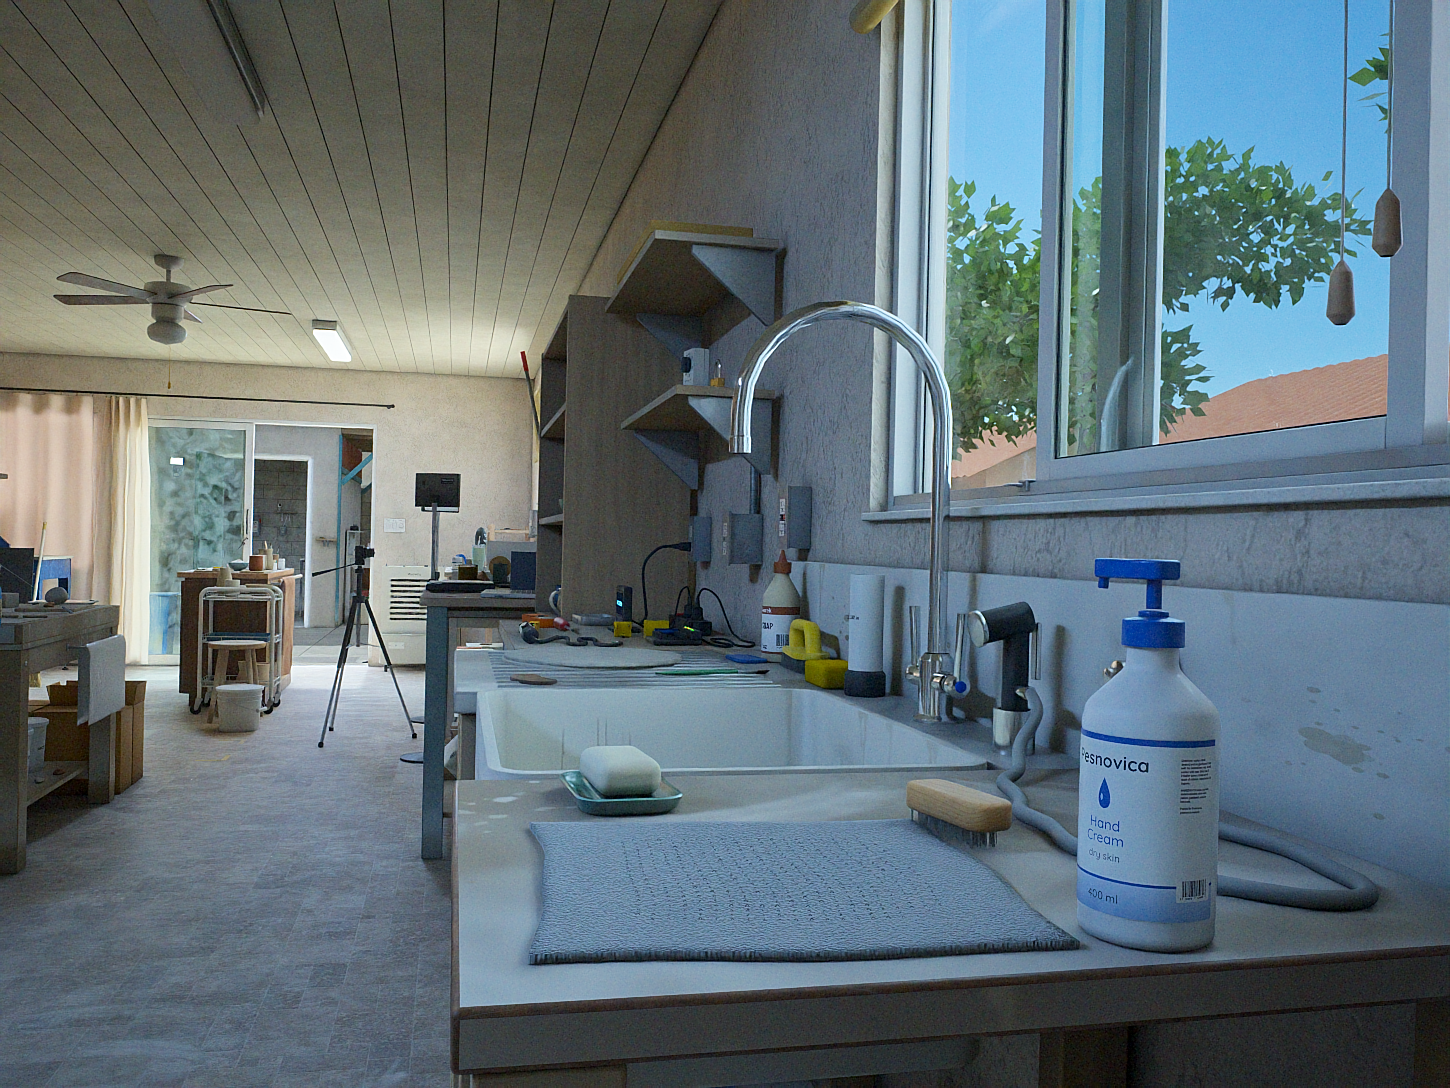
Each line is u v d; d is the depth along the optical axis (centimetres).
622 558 316.9
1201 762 62.2
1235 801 97.0
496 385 1034.2
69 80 370.2
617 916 64.9
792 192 238.1
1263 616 94.2
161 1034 262.1
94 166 458.1
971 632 123.9
